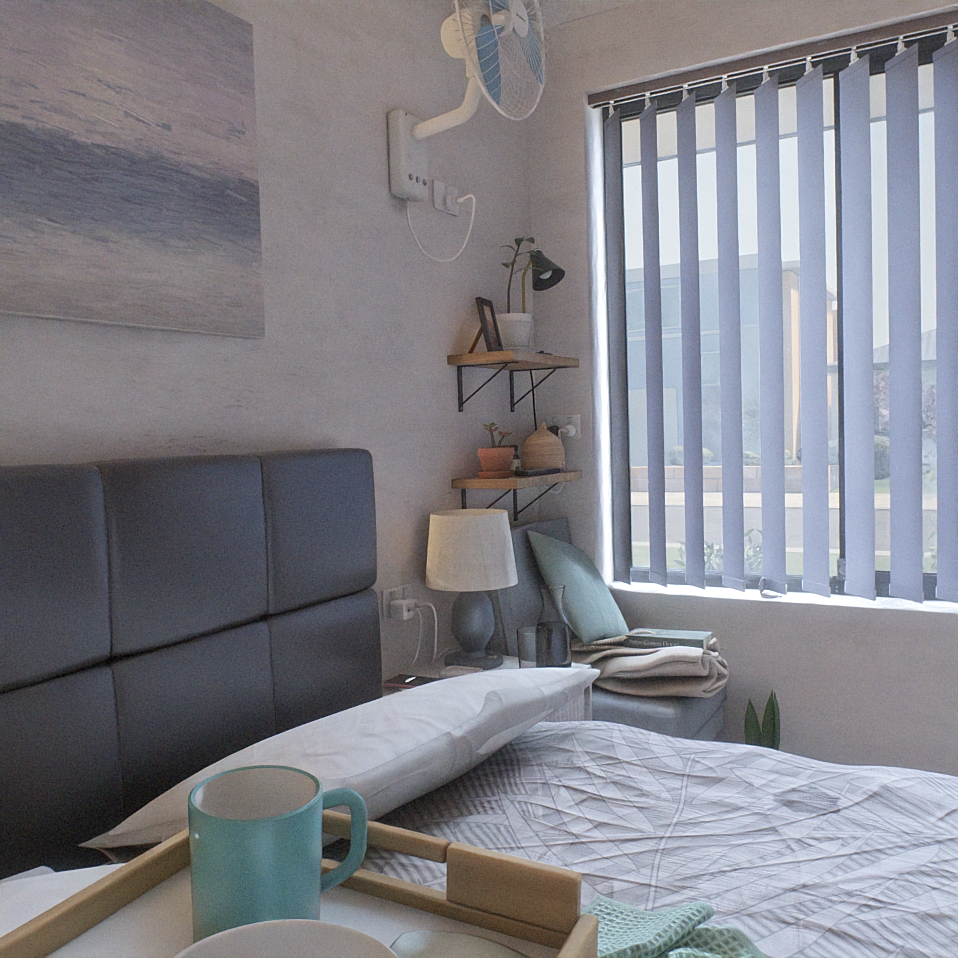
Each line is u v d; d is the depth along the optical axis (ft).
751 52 7.810
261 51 5.652
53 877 2.757
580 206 8.717
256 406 5.624
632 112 8.888
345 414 6.406
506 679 4.532
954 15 7.073
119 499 4.294
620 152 9.143
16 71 4.092
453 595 7.704
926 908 2.972
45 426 4.354
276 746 3.884
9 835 3.779
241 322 5.356
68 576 4.035
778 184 7.798
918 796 3.833
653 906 3.027
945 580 7.514
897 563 7.704
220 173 5.204
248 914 1.661
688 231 8.369
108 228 4.536
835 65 7.899
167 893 1.949
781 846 3.478
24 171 4.132
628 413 9.291
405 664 7.068
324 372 6.203
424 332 7.306
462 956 1.678
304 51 6.010
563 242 8.835
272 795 1.899
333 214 6.285
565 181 8.781
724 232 8.239
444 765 3.857
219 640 4.855
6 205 4.056
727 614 8.236
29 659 3.874
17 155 4.101
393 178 6.820
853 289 7.702
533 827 3.669
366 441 6.624
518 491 8.771
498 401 8.412
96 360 4.606
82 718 4.103
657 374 8.558
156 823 3.743
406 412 7.080
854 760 7.741
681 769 4.281
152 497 4.454
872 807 3.785
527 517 8.943
